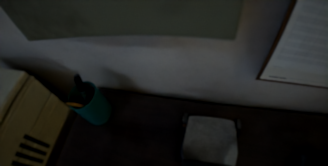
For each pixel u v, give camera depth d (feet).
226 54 0.896
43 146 1.459
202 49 0.917
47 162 1.503
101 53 1.193
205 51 0.924
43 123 1.470
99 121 1.280
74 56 1.323
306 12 0.461
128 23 0.525
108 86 1.653
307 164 0.756
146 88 1.482
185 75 1.172
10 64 1.988
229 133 0.899
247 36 0.747
